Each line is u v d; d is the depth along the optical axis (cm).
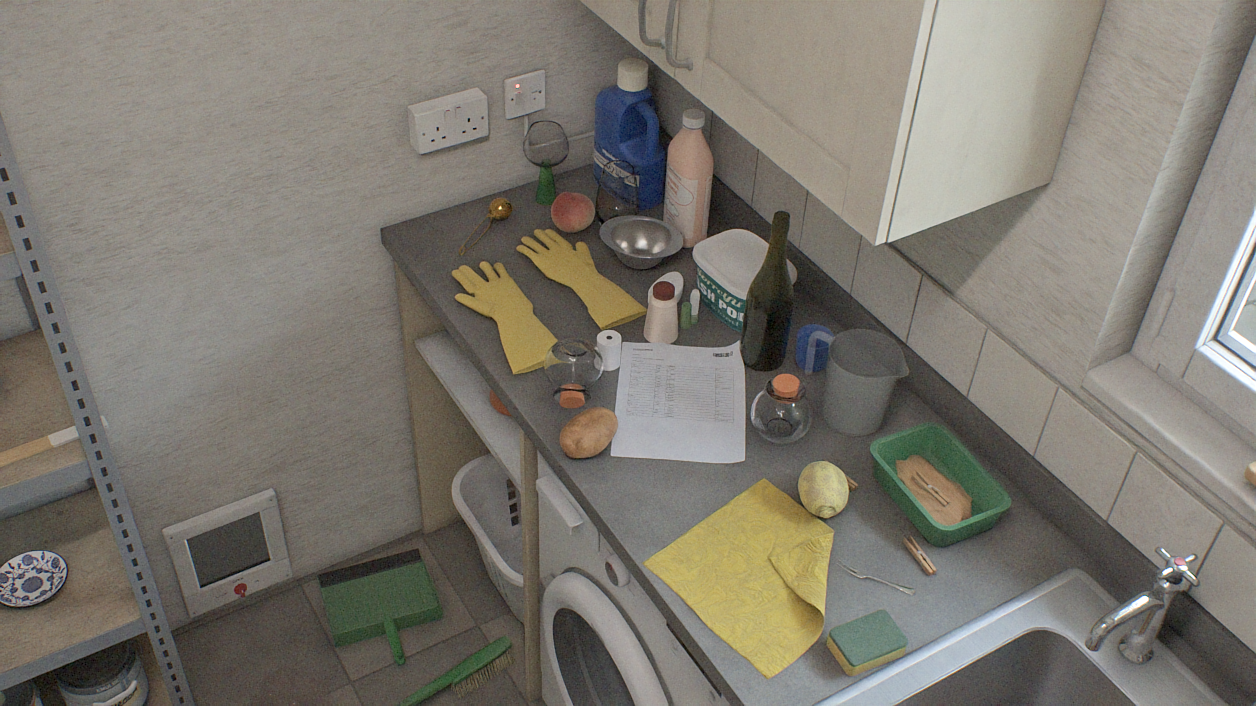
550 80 254.7
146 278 234.4
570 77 256.8
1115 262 176.2
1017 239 191.2
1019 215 189.2
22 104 203.9
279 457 277.7
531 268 246.4
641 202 259.0
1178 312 177.7
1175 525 181.1
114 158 217.3
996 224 194.0
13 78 200.8
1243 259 168.7
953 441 206.6
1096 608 189.9
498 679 285.0
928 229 208.0
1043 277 189.1
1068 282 185.0
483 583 304.3
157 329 242.2
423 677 284.9
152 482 263.7
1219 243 168.2
